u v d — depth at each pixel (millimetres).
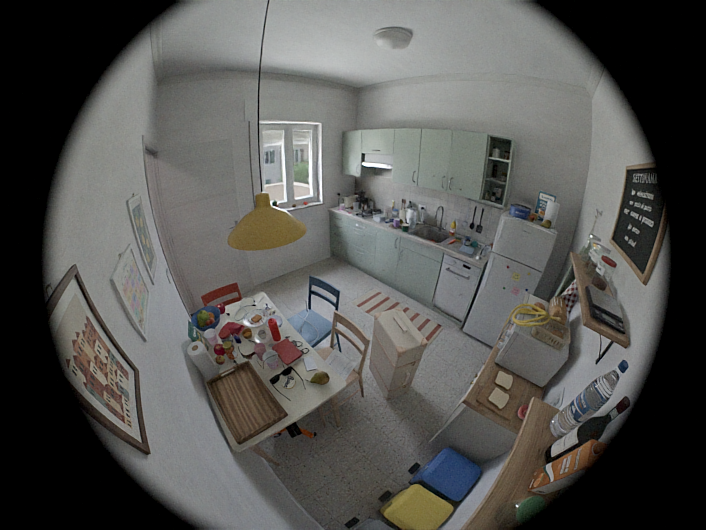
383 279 3214
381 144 2674
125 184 551
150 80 776
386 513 557
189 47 830
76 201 183
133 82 433
